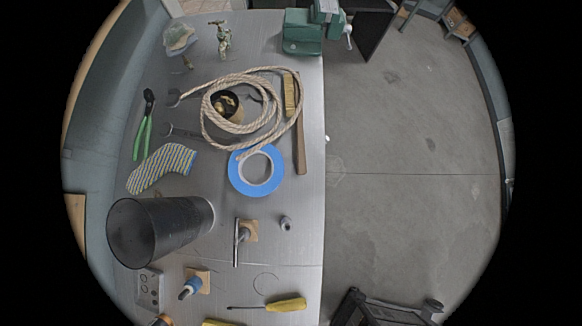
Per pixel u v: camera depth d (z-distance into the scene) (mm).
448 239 1194
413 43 1635
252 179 389
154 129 409
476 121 1455
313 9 385
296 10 407
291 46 449
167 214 215
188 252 350
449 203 1263
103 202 331
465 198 1273
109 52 303
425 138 1383
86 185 281
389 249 1184
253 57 459
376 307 913
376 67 1522
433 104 1464
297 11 406
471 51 1602
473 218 1231
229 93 382
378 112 1418
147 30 419
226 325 304
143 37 411
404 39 1639
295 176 393
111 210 180
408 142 1369
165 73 446
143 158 376
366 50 1443
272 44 470
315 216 375
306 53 450
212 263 347
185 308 317
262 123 405
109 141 354
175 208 242
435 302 961
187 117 417
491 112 1450
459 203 1263
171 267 339
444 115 1444
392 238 1203
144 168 376
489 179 1317
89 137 289
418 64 1565
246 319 320
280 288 340
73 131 242
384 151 1346
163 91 433
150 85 437
